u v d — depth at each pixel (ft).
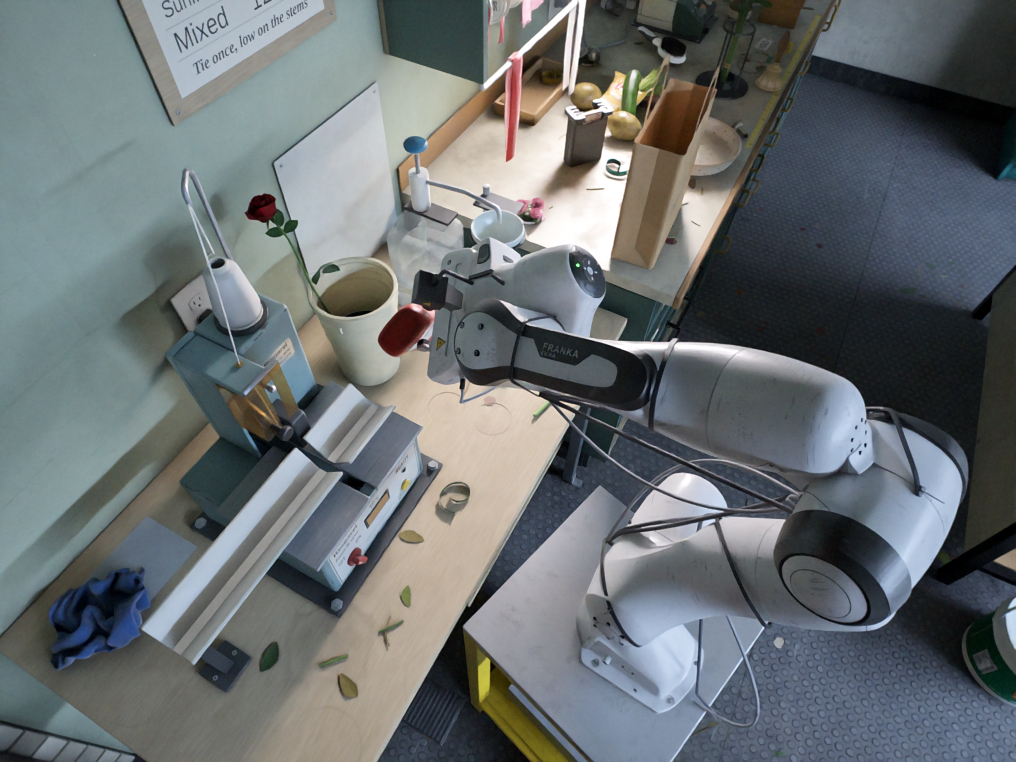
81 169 2.832
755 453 1.828
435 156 5.502
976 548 5.993
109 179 2.968
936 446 1.831
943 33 10.905
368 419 3.686
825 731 5.650
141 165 3.085
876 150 10.880
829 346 8.277
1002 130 11.344
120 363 3.450
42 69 2.531
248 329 3.108
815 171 10.484
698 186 5.403
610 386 1.996
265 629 3.517
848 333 8.418
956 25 10.743
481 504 3.991
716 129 5.749
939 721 5.722
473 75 4.148
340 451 3.558
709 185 5.415
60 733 4.233
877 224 9.737
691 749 5.539
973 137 11.190
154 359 3.651
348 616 3.570
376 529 3.750
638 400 1.959
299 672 3.394
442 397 4.459
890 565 1.586
